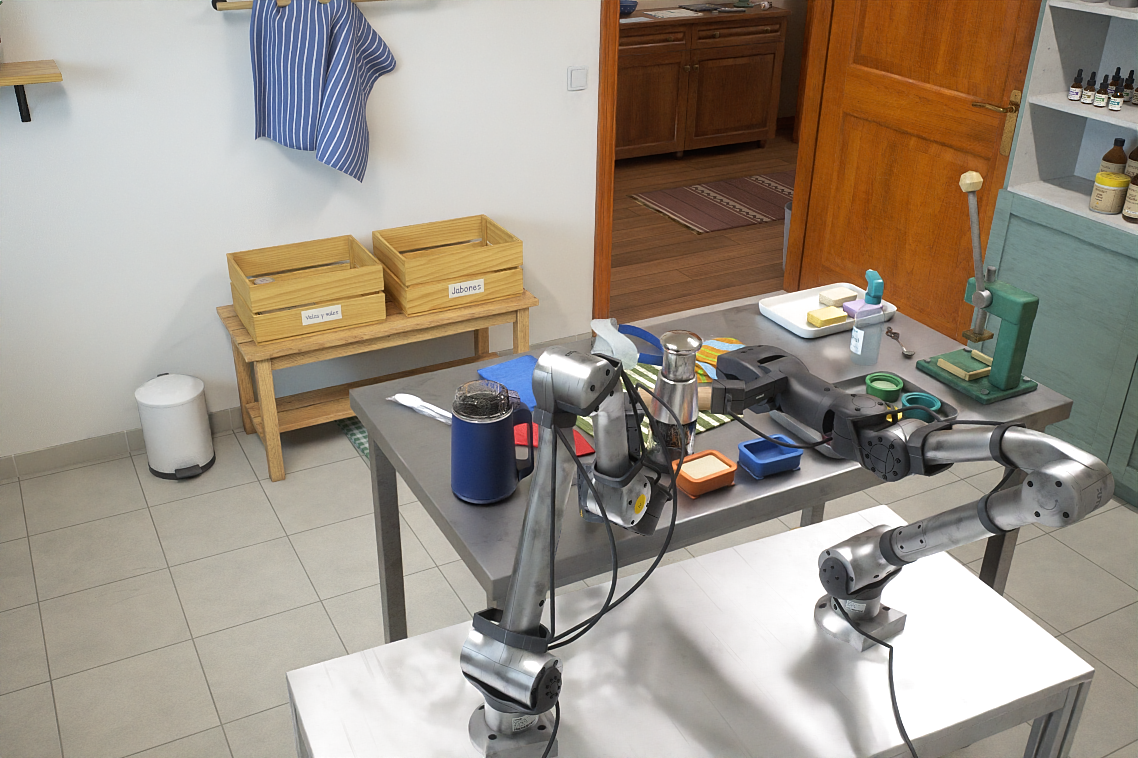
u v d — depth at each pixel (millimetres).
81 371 3354
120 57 3036
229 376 3590
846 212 4277
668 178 6293
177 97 3151
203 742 2426
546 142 3778
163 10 3038
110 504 3257
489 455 1658
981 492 3371
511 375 2084
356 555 3046
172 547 3070
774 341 2254
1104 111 3147
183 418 3303
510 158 3739
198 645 2709
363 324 3335
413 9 3366
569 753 1299
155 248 3302
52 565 2990
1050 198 3335
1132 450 3225
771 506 1756
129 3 2990
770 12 6423
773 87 6681
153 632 2750
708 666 1436
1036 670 1436
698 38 6292
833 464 1825
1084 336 3292
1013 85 3460
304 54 3133
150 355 3435
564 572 1598
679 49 6255
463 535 1632
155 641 2720
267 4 3077
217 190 3317
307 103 3203
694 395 1739
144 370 3446
